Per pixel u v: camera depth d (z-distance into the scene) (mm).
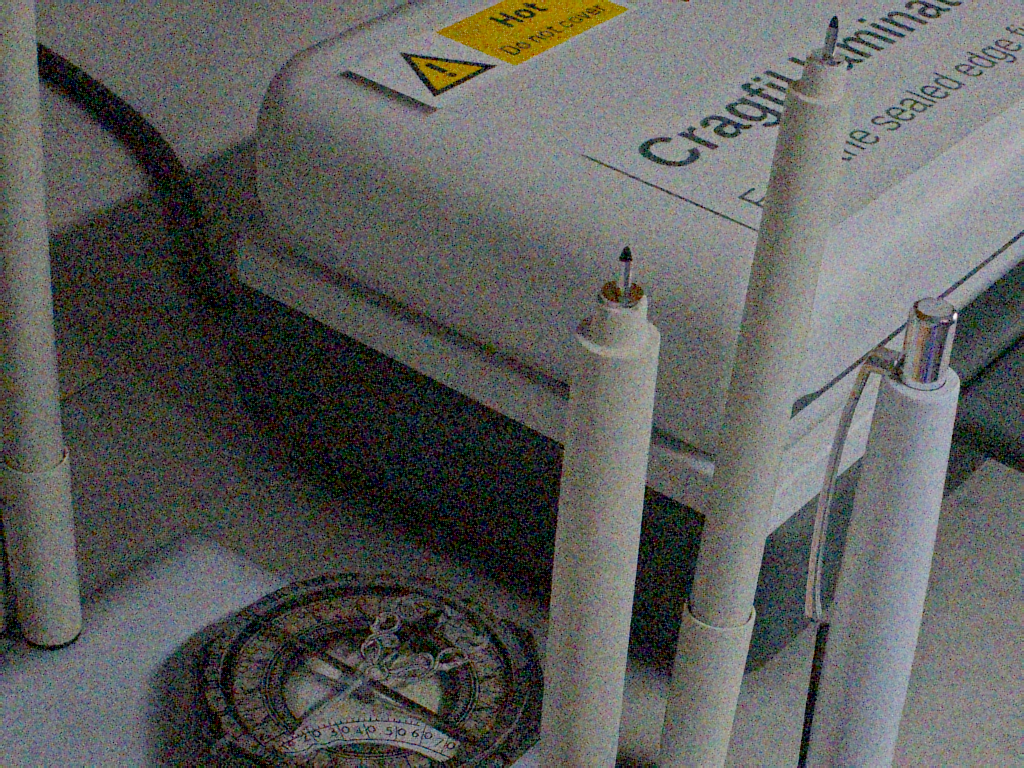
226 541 428
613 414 257
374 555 431
